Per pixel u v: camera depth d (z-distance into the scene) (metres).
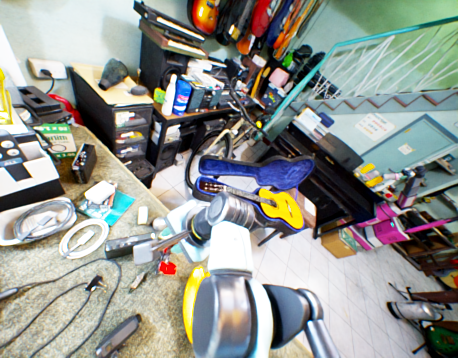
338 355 0.097
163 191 1.480
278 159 1.133
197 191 0.989
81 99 0.900
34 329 0.292
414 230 2.045
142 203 0.532
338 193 1.736
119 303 0.365
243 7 1.030
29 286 0.318
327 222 2.178
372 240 2.352
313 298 0.118
